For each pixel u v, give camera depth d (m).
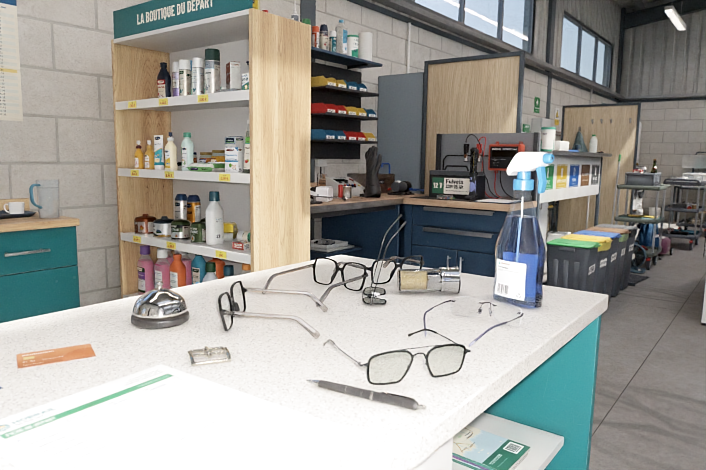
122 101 2.657
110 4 2.873
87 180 2.866
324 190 3.364
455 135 4.103
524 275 0.946
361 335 0.797
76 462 0.455
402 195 4.114
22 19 2.551
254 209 2.169
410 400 0.562
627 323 4.062
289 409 0.556
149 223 2.751
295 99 2.291
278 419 0.535
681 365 3.231
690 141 10.915
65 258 2.345
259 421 0.530
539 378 1.141
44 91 2.658
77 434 0.501
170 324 0.814
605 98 10.732
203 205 2.851
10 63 2.527
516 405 1.178
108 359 0.687
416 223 3.875
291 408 0.562
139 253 2.876
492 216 3.526
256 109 2.129
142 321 0.807
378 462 0.464
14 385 0.604
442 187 3.901
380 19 4.738
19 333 0.779
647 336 3.764
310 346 0.747
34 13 2.589
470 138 4.032
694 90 10.849
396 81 4.673
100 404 0.561
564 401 1.114
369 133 4.559
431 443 0.530
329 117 4.304
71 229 2.354
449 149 4.144
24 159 2.616
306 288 1.077
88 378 0.628
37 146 2.657
